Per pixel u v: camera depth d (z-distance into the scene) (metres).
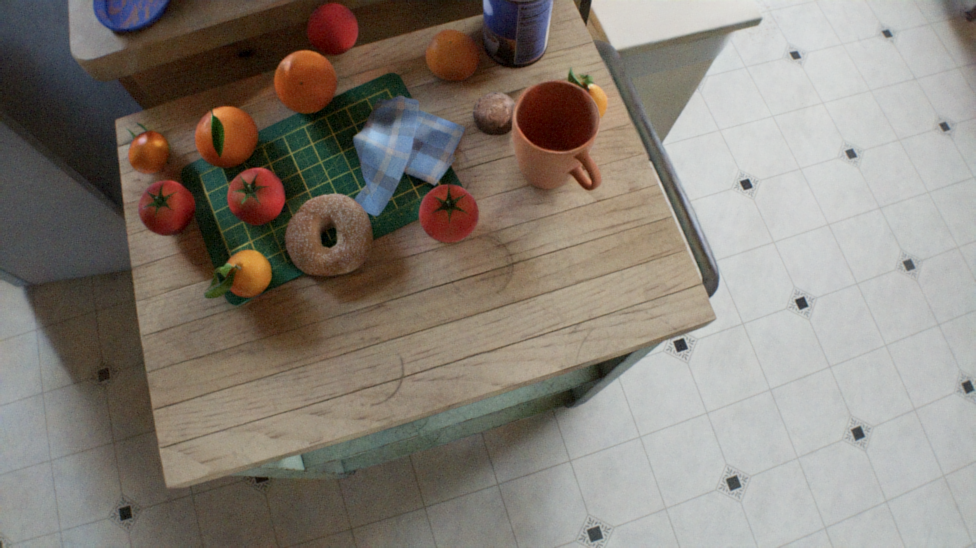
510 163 0.692
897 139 1.664
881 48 1.761
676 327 0.634
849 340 1.489
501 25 0.667
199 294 0.648
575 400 1.243
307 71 0.659
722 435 1.424
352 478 1.401
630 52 1.062
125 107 1.340
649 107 1.314
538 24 0.667
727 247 1.566
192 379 0.620
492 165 0.691
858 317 1.507
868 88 1.716
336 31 0.698
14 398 1.454
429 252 0.661
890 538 1.343
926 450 1.403
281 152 0.695
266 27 0.719
